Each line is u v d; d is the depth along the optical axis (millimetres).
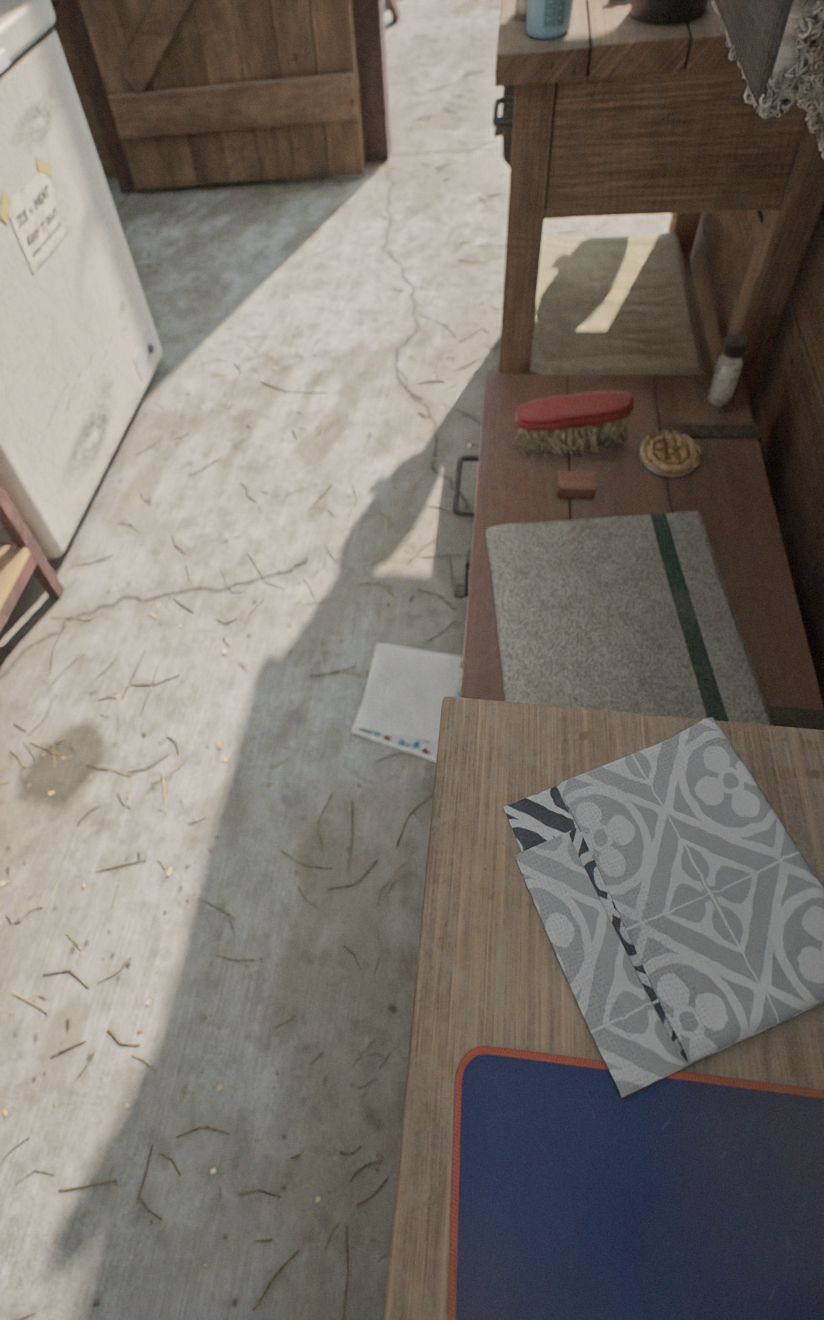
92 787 1409
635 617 943
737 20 441
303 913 1222
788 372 1199
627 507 1070
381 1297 930
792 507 1152
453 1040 366
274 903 1237
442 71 3364
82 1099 1101
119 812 1371
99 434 1861
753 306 1189
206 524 1798
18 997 1199
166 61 2597
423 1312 309
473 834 426
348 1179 1005
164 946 1218
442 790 444
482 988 378
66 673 1580
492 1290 309
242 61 2565
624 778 432
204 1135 1055
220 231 2700
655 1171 325
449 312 2209
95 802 1390
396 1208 331
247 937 1210
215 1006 1154
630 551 1007
